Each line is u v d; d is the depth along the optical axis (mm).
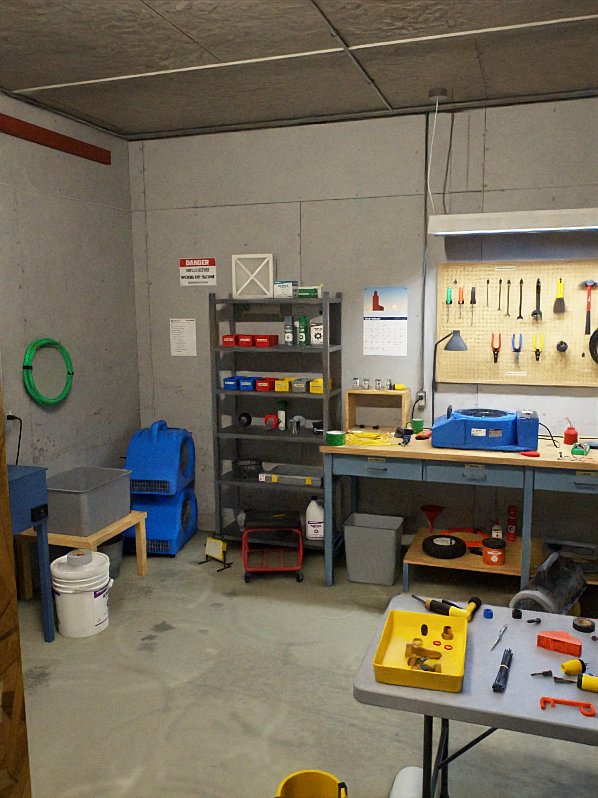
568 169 4102
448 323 4433
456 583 4249
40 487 3417
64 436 4447
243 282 4750
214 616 3835
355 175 4514
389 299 4557
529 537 3798
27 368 4000
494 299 4321
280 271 4775
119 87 3774
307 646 3494
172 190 4950
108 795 2453
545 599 3314
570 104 4049
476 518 4584
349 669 3273
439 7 2774
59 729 2834
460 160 4291
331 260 4647
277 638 3579
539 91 3919
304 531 4873
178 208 4967
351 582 4278
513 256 4271
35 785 2507
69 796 2450
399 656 1964
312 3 2682
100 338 4779
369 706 2974
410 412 4623
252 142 4706
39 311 4175
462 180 4304
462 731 2797
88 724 2866
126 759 2645
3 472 376
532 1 2725
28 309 4083
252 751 2685
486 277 4317
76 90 3821
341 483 4828
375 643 2047
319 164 4580
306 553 4774
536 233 4210
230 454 5107
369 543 4197
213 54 3280
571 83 3778
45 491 3454
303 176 4626
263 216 4756
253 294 4745
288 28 2974
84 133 4524
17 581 4084
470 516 4595
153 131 4761
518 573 3888
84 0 2679
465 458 3800
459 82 3741
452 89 3865
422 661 1869
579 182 4093
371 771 2565
